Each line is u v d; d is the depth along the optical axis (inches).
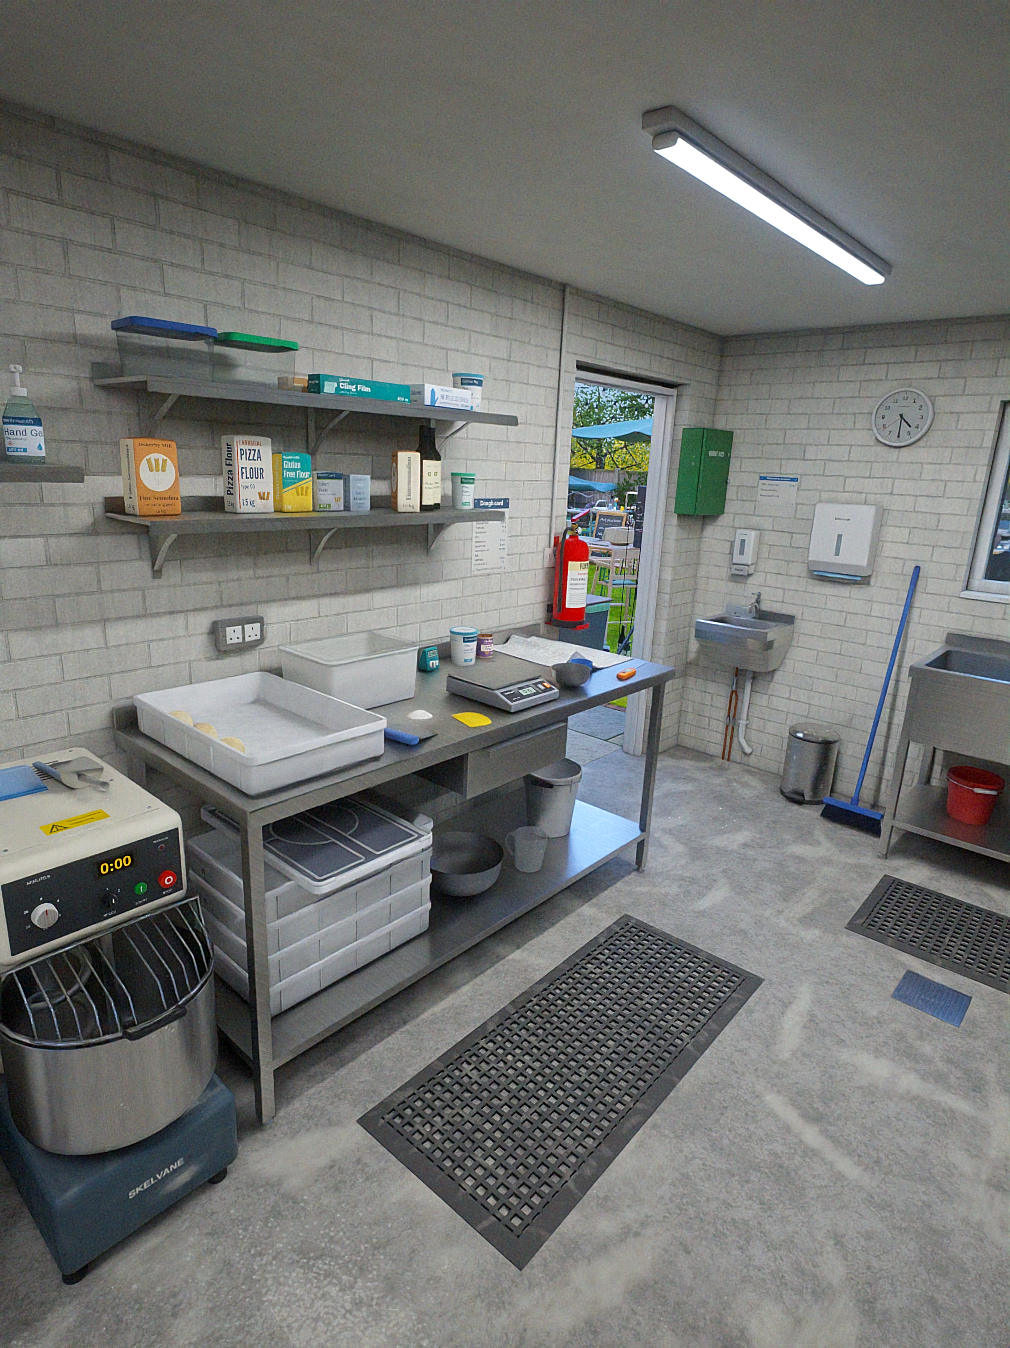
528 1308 60.20
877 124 61.27
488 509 107.65
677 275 111.71
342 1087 80.46
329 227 88.19
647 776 121.19
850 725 156.60
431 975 98.51
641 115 61.50
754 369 157.28
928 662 127.66
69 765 71.03
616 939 107.37
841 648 155.17
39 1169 59.24
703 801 153.87
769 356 154.81
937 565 140.98
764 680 167.41
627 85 56.77
